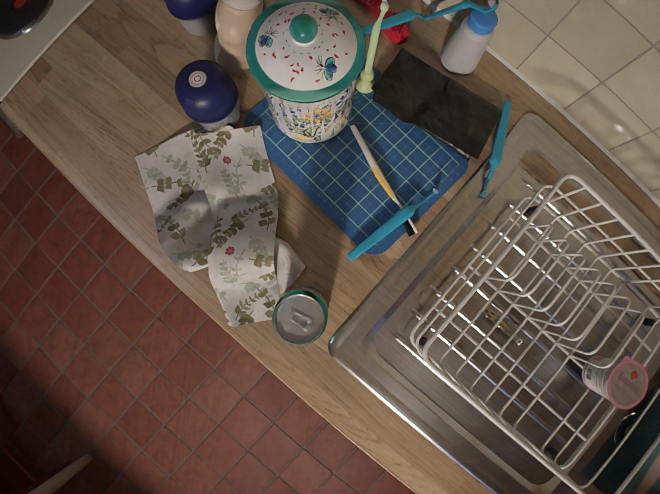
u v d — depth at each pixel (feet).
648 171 1.701
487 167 1.809
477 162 1.824
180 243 1.695
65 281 4.738
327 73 1.286
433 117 1.769
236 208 1.784
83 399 4.608
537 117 1.832
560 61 1.601
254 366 4.655
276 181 1.814
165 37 1.879
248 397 4.624
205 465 4.549
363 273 1.778
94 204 1.804
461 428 1.725
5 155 4.886
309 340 1.397
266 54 1.285
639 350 1.760
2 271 4.743
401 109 1.785
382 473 4.546
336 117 1.592
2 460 4.513
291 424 4.597
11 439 4.554
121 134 1.834
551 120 1.845
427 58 1.869
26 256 4.765
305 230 1.795
